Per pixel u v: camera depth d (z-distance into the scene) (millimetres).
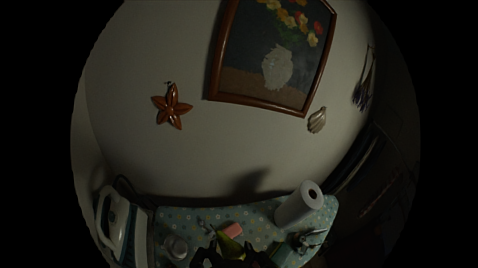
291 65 246
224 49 187
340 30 165
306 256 307
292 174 648
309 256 305
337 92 346
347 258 415
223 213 432
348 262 368
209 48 188
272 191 722
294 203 349
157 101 205
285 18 159
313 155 589
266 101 293
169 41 143
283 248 323
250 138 379
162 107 220
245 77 246
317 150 570
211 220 392
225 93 253
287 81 274
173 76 199
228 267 96
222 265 99
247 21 159
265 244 357
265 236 386
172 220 328
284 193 832
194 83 228
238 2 121
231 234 350
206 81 234
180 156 345
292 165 576
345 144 702
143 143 266
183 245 270
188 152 344
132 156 273
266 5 134
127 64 115
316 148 552
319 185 1151
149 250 183
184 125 285
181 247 260
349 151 878
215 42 183
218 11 134
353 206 882
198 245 294
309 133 451
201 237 323
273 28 177
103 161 188
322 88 321
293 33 187
